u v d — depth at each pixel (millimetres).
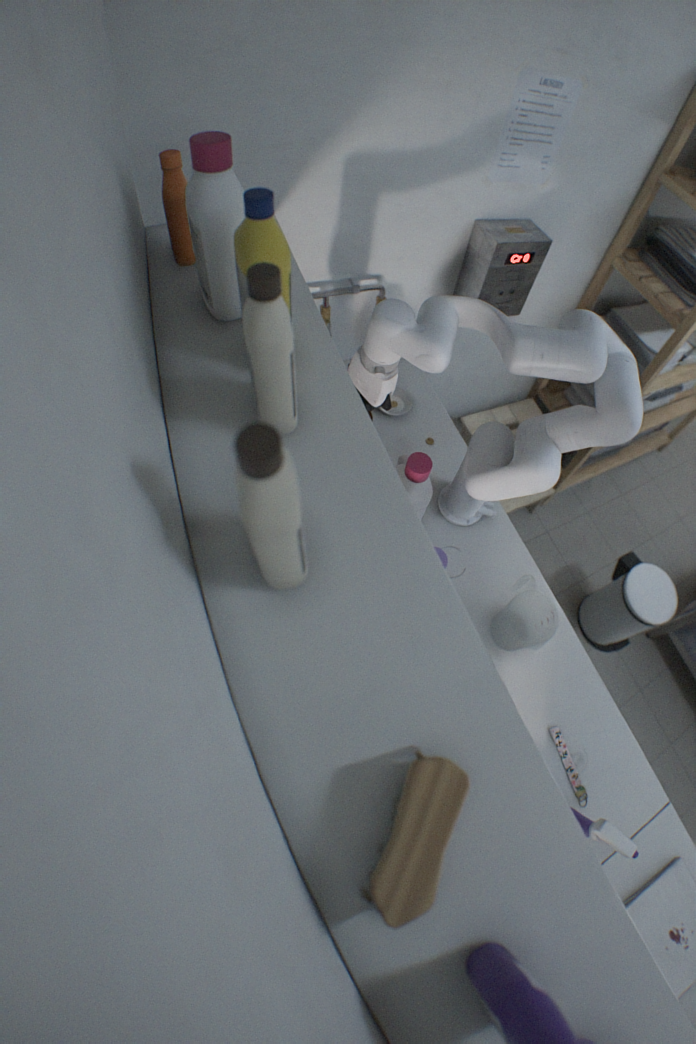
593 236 1416
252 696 395
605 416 746
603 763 881
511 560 1123
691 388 2379
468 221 1143
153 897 104
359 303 1215
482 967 267
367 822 354
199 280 633
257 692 398
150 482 360
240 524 489
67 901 68
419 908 286
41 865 67
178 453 517
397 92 770
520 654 992
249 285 399
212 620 425
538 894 340
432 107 828
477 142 946
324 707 406
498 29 728
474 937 309
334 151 822
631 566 1752
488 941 308
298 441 568
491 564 1105
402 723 414
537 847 367
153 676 206
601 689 980
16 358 145
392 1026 250
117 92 539
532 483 834
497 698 447
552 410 2040
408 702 427
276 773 361
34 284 175
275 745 375
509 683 949
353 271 1113
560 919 328
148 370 500
